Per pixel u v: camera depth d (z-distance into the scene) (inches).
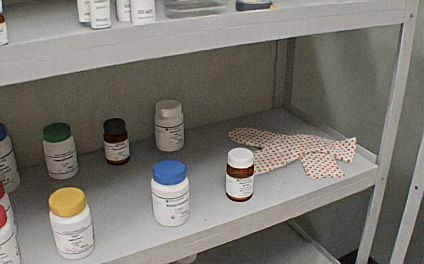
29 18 27.64
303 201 34.04
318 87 52.56
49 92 37.17
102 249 29.15
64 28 24.96
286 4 30.99
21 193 34.59
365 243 41.16
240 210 33.25
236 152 33.55
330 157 39.57
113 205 33.58
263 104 49.41
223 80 45.55
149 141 42.69
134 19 24.49
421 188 36.20
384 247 66.85
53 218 26.96
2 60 19.48
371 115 59.68
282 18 26.31
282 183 36.48
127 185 36.02
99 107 40.05
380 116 60.80
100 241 29.86
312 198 34.45
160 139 40.53
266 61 47.27
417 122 56.78
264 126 45.71
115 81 39.84
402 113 58.79
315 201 34.79
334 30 28.72
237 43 25.47
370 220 39.90
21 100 36.19
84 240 27.78
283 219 33.72
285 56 47.66
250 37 25.74
